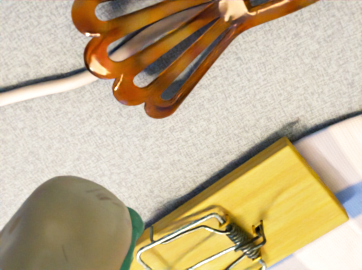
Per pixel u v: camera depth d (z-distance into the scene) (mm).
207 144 224
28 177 232
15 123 219
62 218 52
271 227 230
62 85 206
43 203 53
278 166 215
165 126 220
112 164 229
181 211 231
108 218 55
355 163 227
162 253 238
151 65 207
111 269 52
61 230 51
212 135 222
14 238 51
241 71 209
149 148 225
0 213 241
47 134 222
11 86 211
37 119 218
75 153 226
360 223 243
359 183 232
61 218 52
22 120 218
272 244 235
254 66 208
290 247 235
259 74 210
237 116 218
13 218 56
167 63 207
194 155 227
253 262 240
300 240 233
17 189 235
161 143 224
